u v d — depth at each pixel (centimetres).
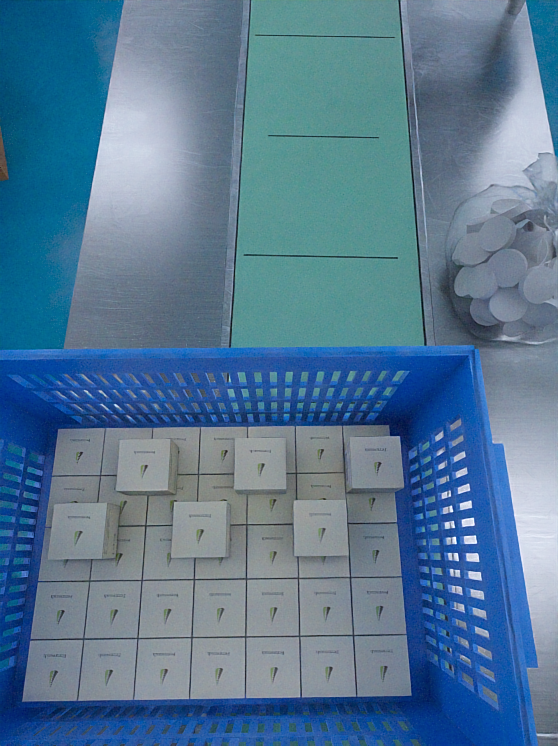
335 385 57.6
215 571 62.2
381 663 59.0
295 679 58.4
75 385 57.2
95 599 61.1
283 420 72.9
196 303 81.5
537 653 65.2
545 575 68.3
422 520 65.5
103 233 85.8
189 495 65.1
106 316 80.7
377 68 97.9
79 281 82.8
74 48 204.2
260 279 82.9
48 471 71.2
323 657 59.2
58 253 173.2
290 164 90.4
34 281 169.7
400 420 73.7
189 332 79.8
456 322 80.4
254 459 61.4
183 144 91.9
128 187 88.8
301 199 88.0
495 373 77.6
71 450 66.9
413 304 81.4
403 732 51.8
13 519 63.4
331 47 99.7
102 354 48.4
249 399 62.7
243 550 63.0
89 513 59.3
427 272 83.2
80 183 182.7
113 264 83.8
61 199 180.4
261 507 64.7
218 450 67.0
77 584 61.6
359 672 58.7
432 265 83.8
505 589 41.8
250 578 64.0
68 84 198.0
